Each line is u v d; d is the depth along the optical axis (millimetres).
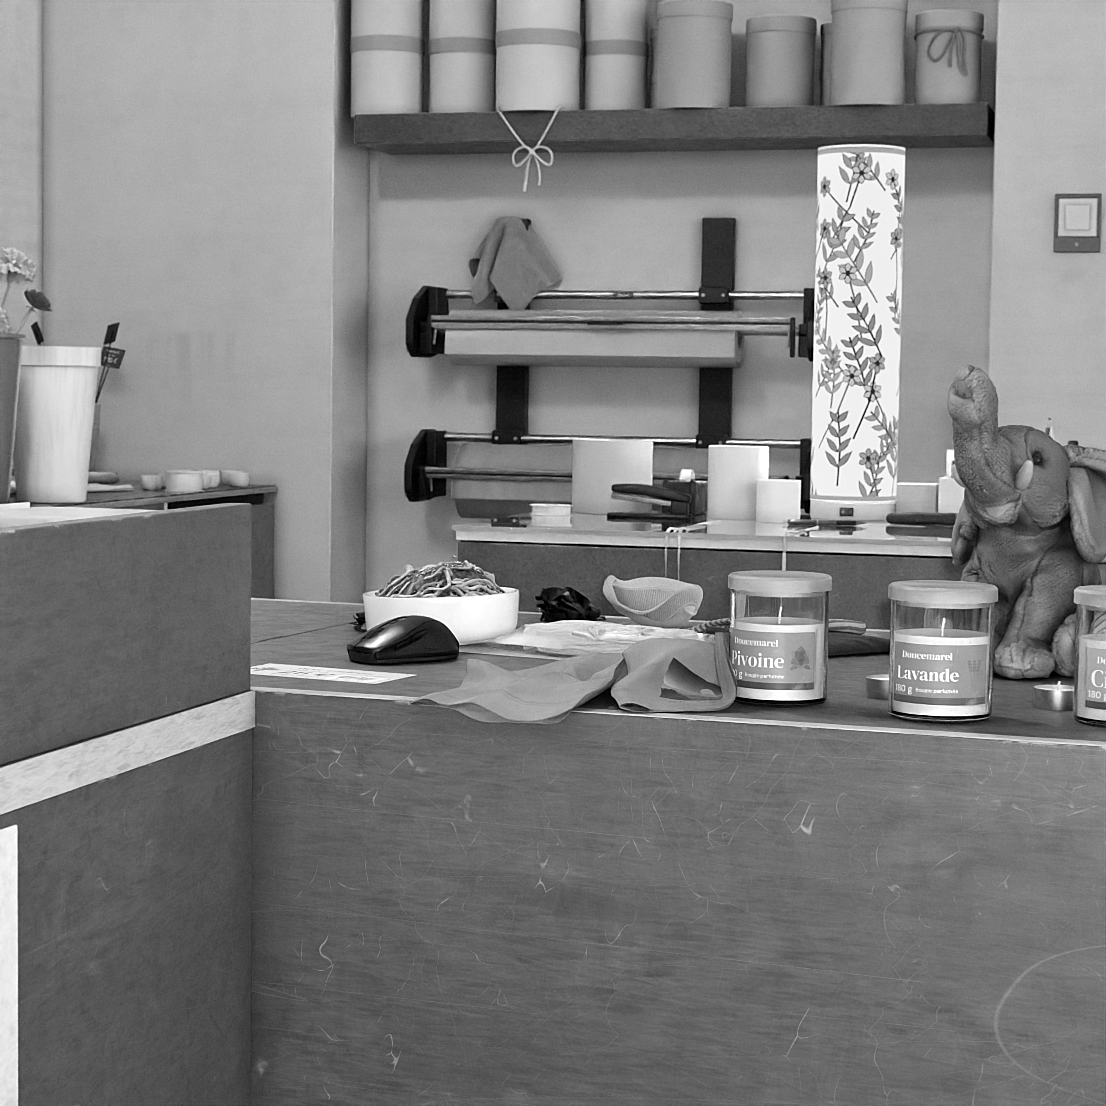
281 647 2196
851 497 4093
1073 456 2069
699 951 1775
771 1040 1760
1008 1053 1699
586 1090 1814
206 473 5489
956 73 5185
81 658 1604
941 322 5469
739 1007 1767
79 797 1604
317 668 2036
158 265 5724
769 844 1751
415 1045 1862
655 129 5359
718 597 3704
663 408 5662
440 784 1841
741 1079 1770
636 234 5652
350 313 5727
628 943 1795
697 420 5641
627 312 5502
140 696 1695
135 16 5698
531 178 5714
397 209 5812
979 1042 1705
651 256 5646
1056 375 5162
